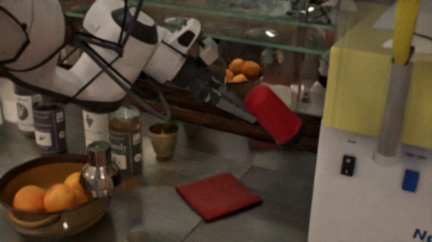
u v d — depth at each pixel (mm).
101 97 816
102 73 802
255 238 1072
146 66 901
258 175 1312
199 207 1153
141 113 1479
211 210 1136
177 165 1352
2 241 1047
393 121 631
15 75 659
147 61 845
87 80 806
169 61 893
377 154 737
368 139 735
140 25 795
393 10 763
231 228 1102
